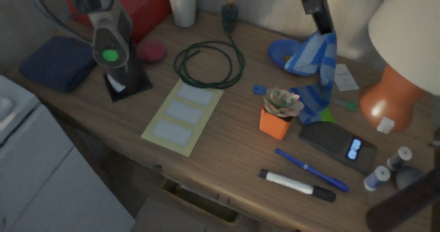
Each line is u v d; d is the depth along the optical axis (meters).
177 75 0.605
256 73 0.613
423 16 0.323
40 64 0.577
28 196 0.486
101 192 0.748
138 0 0.634
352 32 0.613
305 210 0.434
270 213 0.435
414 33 0.342
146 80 0.590
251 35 0.692
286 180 0.449
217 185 0.460
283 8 0.655
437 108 0.631
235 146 0.504
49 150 0.507
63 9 0.735
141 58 0.611
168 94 0.573
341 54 0.672
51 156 0.517
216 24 0.716
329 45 0.459
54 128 0.501
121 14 0.486
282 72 0.616
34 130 0.454
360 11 0.566
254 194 0.451
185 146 0.501
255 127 0.529
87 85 0.586
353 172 0.474
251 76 0.607
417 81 0.363
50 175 0.535
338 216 0.427
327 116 0.530
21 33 0.637
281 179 0.450
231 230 0.955
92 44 0.479
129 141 0.506
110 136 0.516
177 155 0.491
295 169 0.478
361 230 0.412
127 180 1.059
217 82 0.580
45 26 0.701
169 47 0.660
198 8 0.775
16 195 0.455
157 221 1.148
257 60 0.637
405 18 0.350
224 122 0.534
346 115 0.549
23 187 0.467
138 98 0.566
